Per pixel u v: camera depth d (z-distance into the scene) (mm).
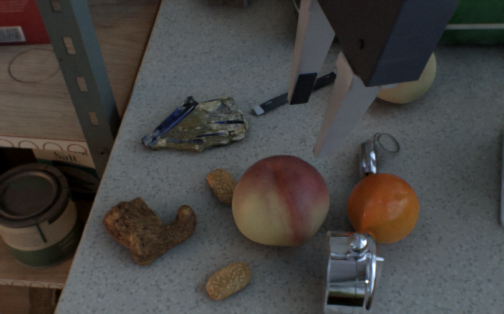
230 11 833
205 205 646
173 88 750
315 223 574
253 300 580
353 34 400
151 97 743
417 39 376
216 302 580
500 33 743
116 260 611
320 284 587
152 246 605
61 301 588
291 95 524
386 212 567
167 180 667
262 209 564
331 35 485
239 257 608
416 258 600
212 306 578
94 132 754
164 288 591
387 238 579
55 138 779
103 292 591
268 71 762
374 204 570
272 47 787
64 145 785
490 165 663
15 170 1033
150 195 656
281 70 762
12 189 1014
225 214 638
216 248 615
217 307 577
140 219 604
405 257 601
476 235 613
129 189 662
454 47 773
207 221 634
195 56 783
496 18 727
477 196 640
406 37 371
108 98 734
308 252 608
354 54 402
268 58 776
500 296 575
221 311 575
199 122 698
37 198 1001
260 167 582
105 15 917
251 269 599
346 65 416
